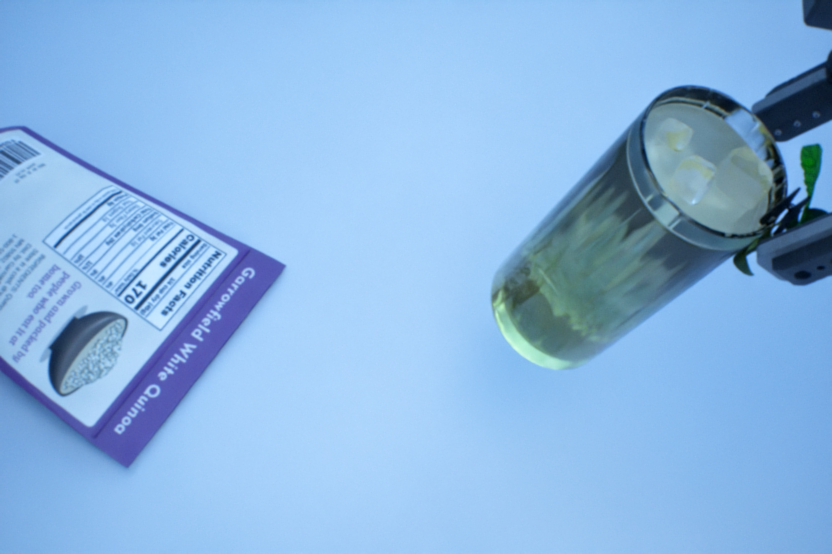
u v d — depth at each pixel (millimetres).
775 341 680
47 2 883
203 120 808
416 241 740
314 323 718
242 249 743
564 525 638
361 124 791
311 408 690
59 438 697
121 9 871
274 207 765
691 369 677
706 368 676
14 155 743
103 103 825
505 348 696
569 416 670
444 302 716
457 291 719
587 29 813
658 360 682
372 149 780
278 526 655
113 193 748
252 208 766
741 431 655
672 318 695
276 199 768
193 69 832
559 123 775
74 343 700
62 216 727
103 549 659
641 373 679
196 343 711
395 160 773
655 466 650
